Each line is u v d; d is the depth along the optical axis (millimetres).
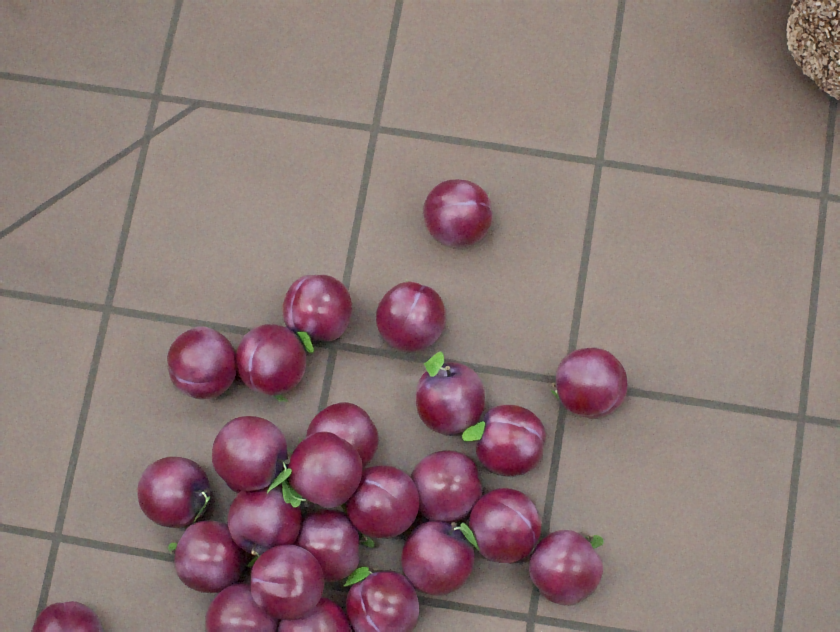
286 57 1480
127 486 1370
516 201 1437
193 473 1325
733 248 1422
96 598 1344
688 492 1362
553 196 1438
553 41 1480
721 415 1380
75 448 1380
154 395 1392
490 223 1396
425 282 1417
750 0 1490
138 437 1382
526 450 1319
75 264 1427
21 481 1373
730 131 1453
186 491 1314
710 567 1344
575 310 1408
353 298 1414
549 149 1451
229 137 1459
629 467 1369
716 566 1344
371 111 1464
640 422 1379
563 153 1449
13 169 1453
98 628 1298
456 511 1317
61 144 1459
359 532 1337
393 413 1385
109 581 1348
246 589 1298
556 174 1444
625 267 1418
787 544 1348
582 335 1402
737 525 1353
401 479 1302
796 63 1471
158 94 1472
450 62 1476
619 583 1341
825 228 1426
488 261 1422
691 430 1377
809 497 1359
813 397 1383
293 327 1369
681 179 1441
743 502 1358
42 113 1468
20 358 1403
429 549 1293
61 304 1417
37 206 1443
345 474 1272
